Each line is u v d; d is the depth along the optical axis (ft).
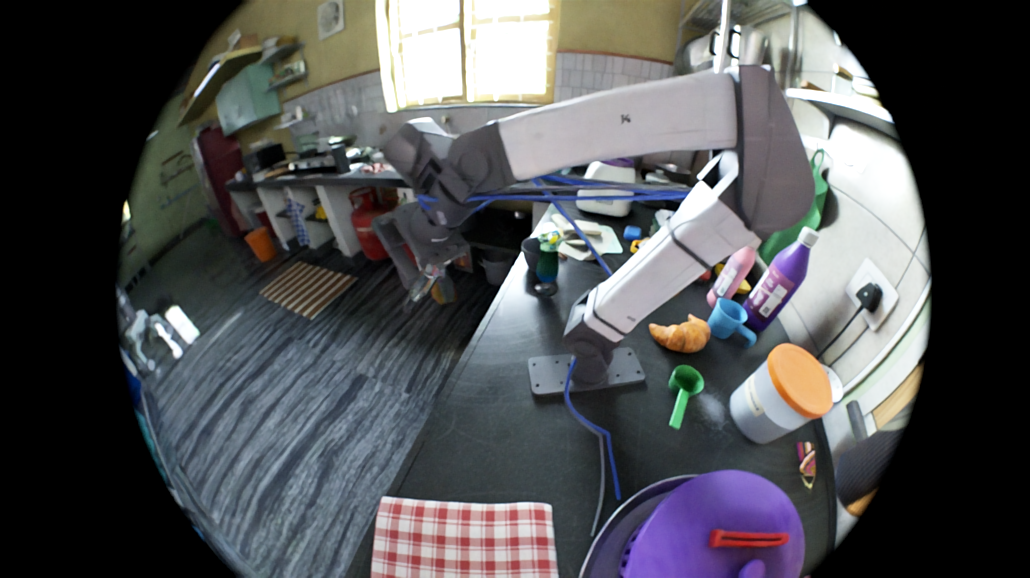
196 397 2.954
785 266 1.324
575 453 1.045
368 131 5.747
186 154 7.971
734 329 1.464
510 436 1.103
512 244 4.952
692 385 1.273
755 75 0.315
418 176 0.833
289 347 4.343
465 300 5.653
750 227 0.513
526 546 0.737
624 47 3.373
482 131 0.640
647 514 0.815
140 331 2.557
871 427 0.568
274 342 4.389
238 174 6.213
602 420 1.165
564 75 3.984
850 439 0.702
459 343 4.730
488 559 0.696
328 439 3.130
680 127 0.493
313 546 1.911
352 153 5.269
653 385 1.309
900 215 0.516
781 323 1.668
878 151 0.598
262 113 5.166
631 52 3.397
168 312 4.518
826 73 0.854
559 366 1.369
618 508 0.854
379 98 5.071
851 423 0.704
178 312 4.609
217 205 6.986
